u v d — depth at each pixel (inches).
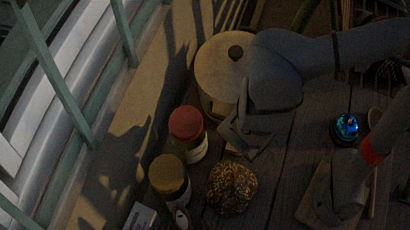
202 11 38.48
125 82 21.83
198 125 29.46
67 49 18.61
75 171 18.49
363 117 34.44
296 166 32.50
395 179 61.24
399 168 62.20
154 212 25.46
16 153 16.08
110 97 20.60
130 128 27.91
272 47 15.77
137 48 22.32
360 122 34.20
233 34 33.91
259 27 80.17
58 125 18.30
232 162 32.02
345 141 32.47
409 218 57.27
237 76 31.31
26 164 16.79
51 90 18.08
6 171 15.49
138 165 31.31
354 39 14.24
